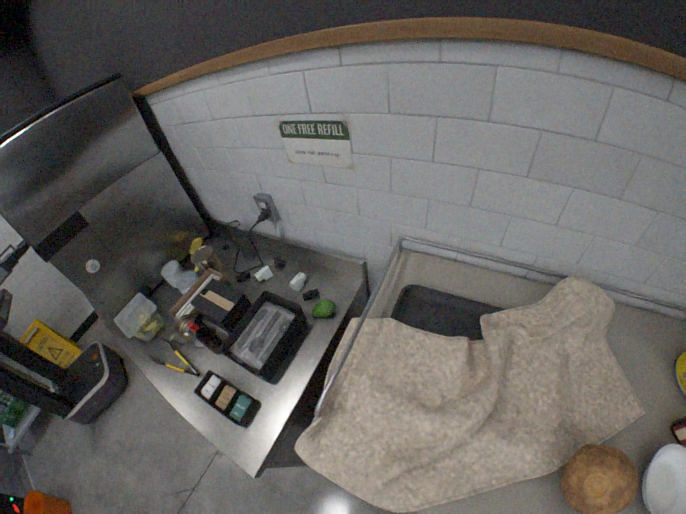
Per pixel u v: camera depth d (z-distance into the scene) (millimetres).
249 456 552
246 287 975
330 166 671
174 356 786
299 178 760
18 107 1051
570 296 441
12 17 715
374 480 348
